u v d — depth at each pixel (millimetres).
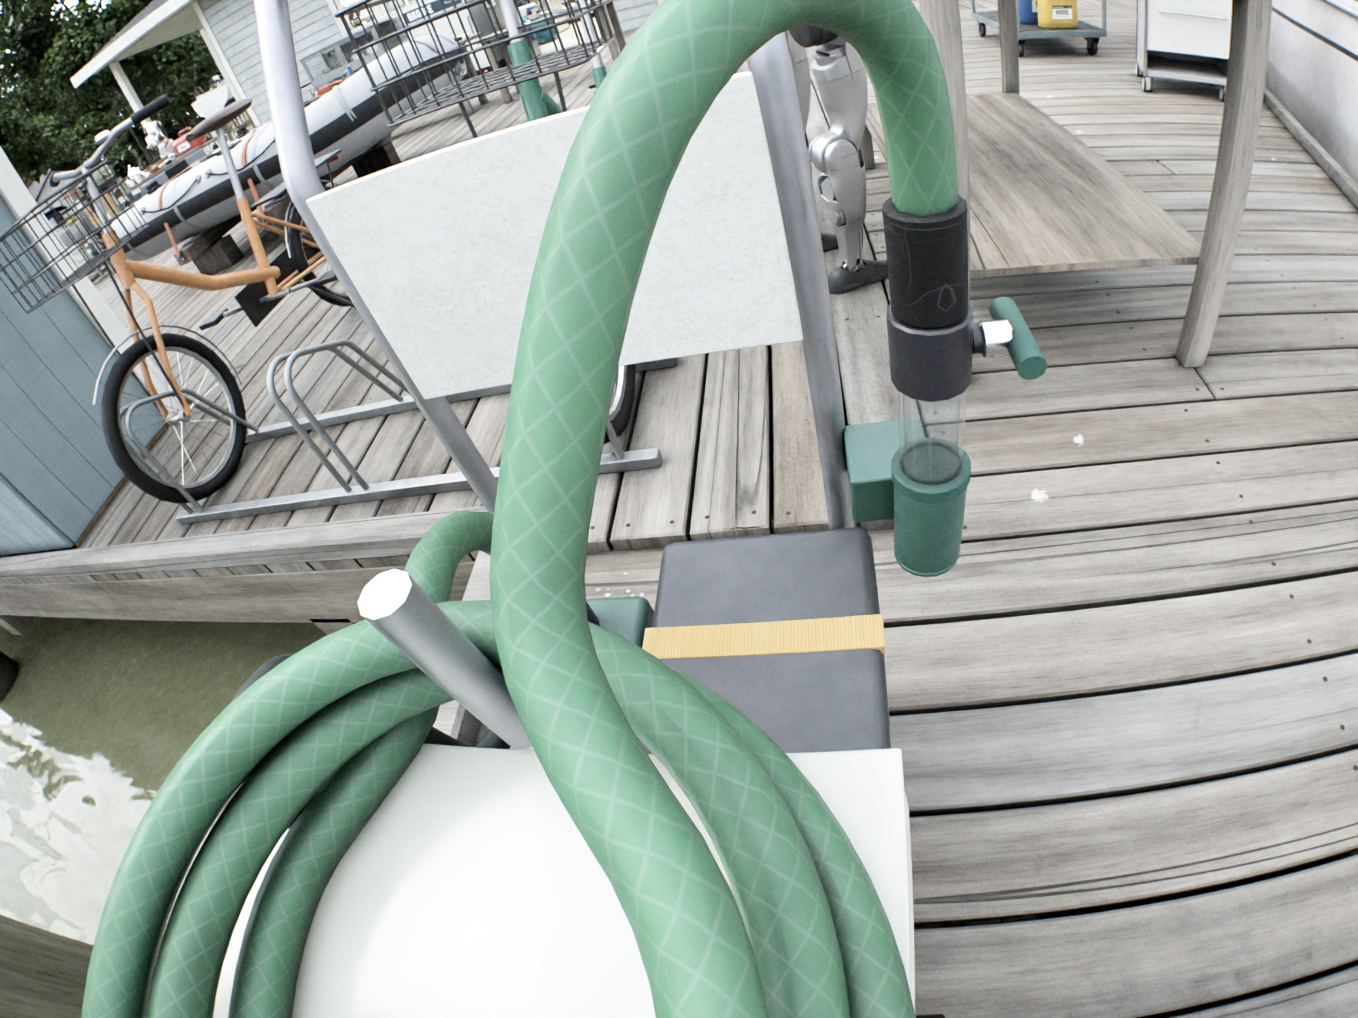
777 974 189
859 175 1360
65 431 1732
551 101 1091
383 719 303
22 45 14540
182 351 1575
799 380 1375
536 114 1065
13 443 1538
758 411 1335
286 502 1505
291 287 1925
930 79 227
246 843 256
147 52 17332
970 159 1454
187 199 3229
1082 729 749
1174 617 807
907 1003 193
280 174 3133
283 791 273
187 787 249
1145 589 851
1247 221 1433
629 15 7052
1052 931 596
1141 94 2286
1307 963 448
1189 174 1684
